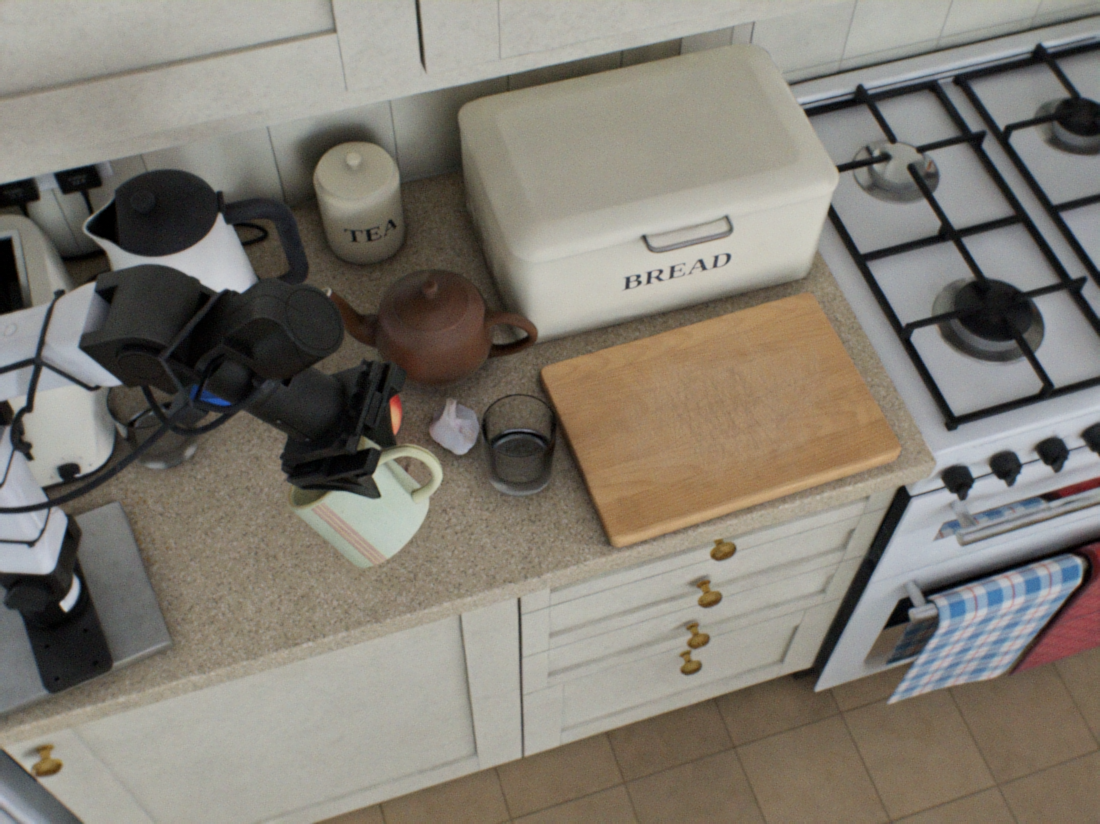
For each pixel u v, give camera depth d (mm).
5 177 1183
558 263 1503
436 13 1159
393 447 1140
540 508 1507
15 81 1088
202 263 1440
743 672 2140
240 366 981
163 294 948
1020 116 1871
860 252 1732
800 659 2159
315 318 957
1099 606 2071
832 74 1870
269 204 1466
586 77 1626
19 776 1699
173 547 1471
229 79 1147
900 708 2332
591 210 1506
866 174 1801
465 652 1678
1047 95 1895
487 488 1519
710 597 1714
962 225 1760
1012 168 1817
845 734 2305
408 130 1696
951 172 1811
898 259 1727
